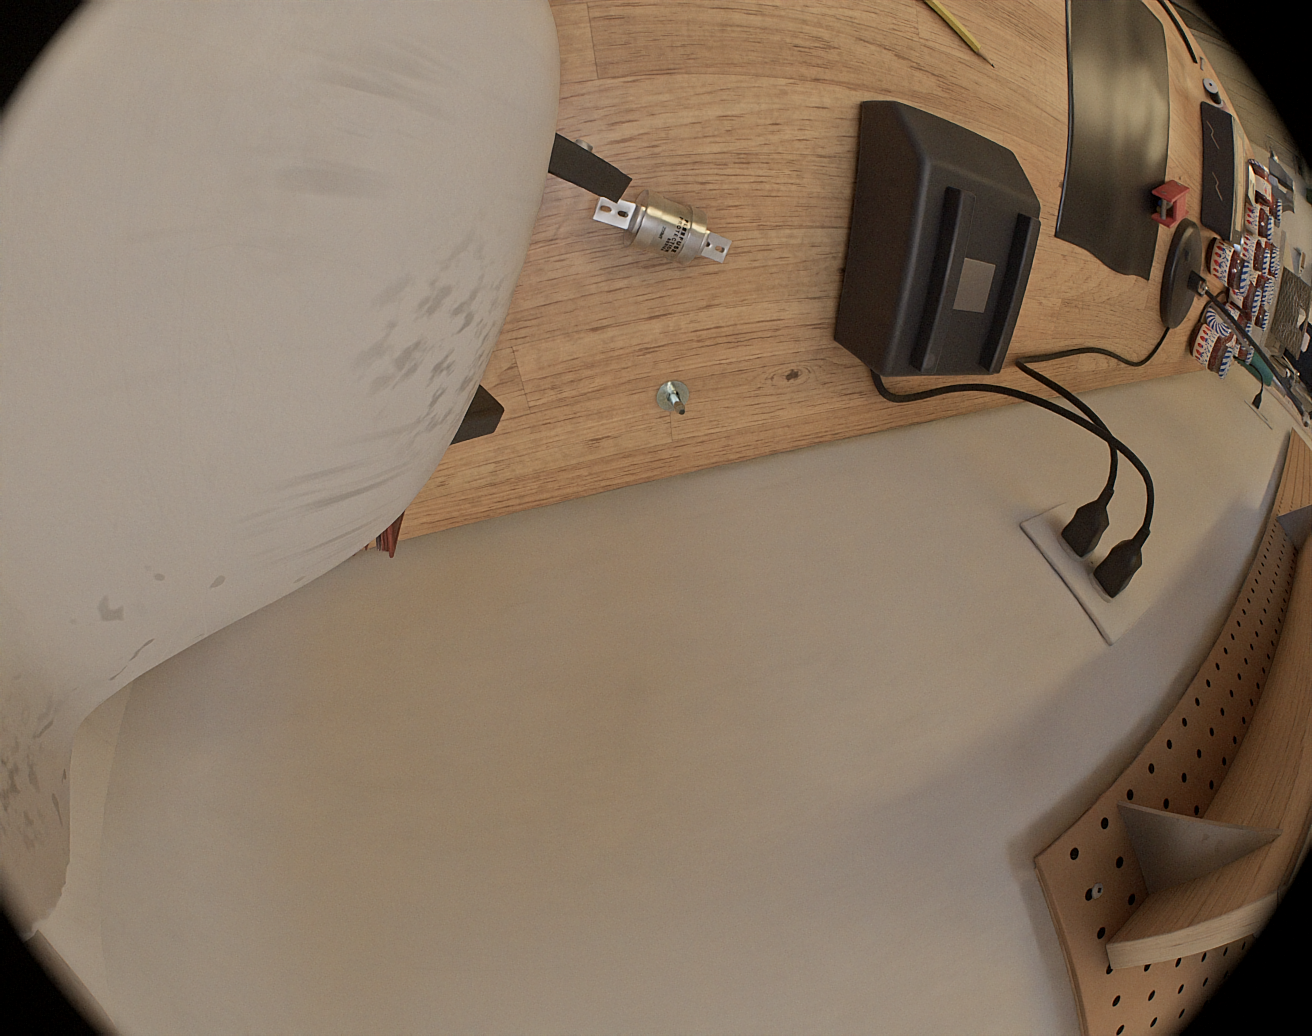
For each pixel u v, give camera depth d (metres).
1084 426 0.198
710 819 0.170
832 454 0.334
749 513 0.300
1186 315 0.274
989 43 0.120
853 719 0.192
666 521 0.303
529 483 0.287
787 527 0.287
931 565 0.249
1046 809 0.130
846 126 0.170
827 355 0.268
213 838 0.146
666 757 0.193
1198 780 0.077
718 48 0.139
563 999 0.113
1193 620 0.158
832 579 0.254
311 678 0.235
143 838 0.126
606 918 0.141
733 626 0.241
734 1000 0.108
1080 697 0.163
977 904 0.111
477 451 0.263
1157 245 0.219
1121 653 0.170
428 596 0.277
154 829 0.135
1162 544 0.211
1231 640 0.115
